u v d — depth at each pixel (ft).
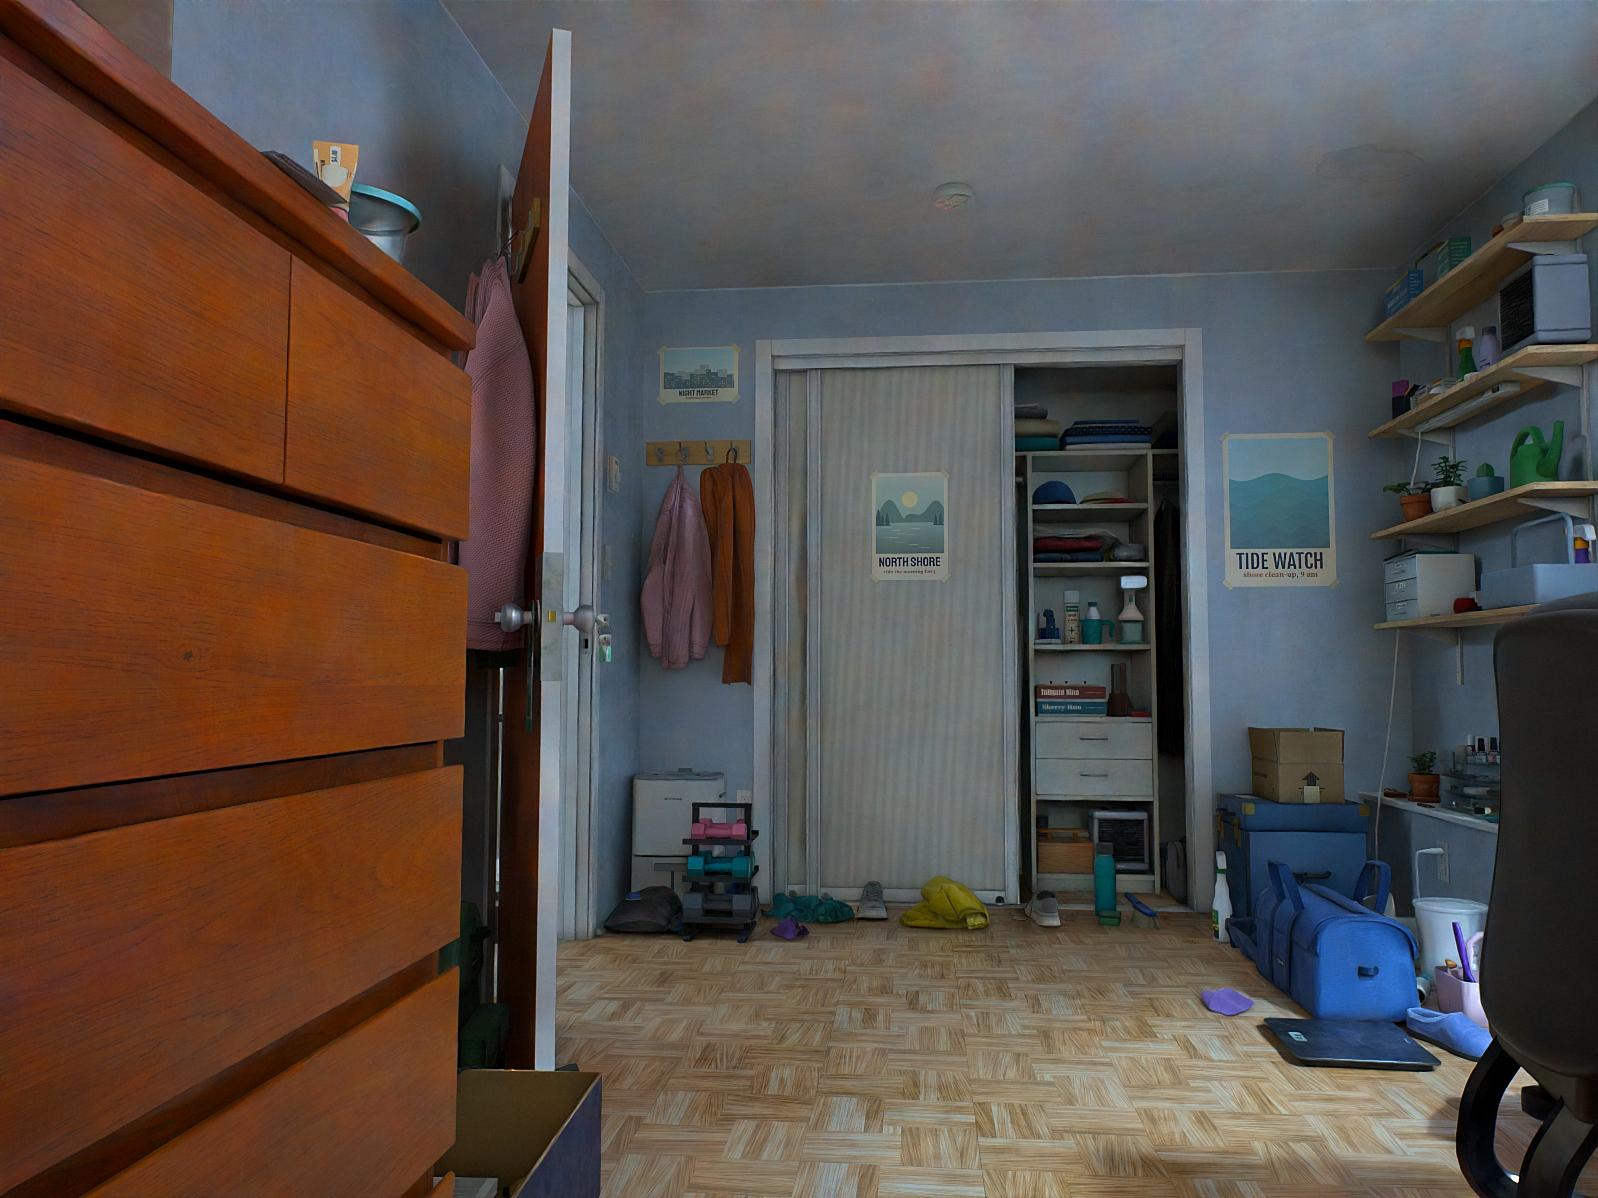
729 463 13.557
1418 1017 8.526
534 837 6.813
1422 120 9.907
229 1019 2.870
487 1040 6.711
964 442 13.894
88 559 2.388
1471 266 10.331
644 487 14.130
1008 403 13.876
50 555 2.284
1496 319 11.127
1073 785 14.439
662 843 12.923
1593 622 2.936
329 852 3.362
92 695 2.398
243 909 2.932
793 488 14.187
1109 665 15.837
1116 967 10.628
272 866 3.065
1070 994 9.714
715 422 14.096
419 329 4.179
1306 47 8.768
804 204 11.687
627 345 13.438
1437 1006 9.378
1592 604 3.065
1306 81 9.266
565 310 6.865
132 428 2.524
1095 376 16.121
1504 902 3.447
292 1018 3.159
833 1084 7.546
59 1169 2.410
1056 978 10.233
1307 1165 6.301
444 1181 4.181
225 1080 2.988
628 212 11.896
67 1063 2.323
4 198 2.172
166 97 2.614
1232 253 13.006
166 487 2.764
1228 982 10.109
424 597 4.020
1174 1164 6.311
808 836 13.730
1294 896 9.497
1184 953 11.177
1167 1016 9.085
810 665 13.901
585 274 11.588
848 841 13.712
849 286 14.043
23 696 2.213
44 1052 2.262
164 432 2.632
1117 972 10.447
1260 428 13.442
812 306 14.072
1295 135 10.185
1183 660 13.624
